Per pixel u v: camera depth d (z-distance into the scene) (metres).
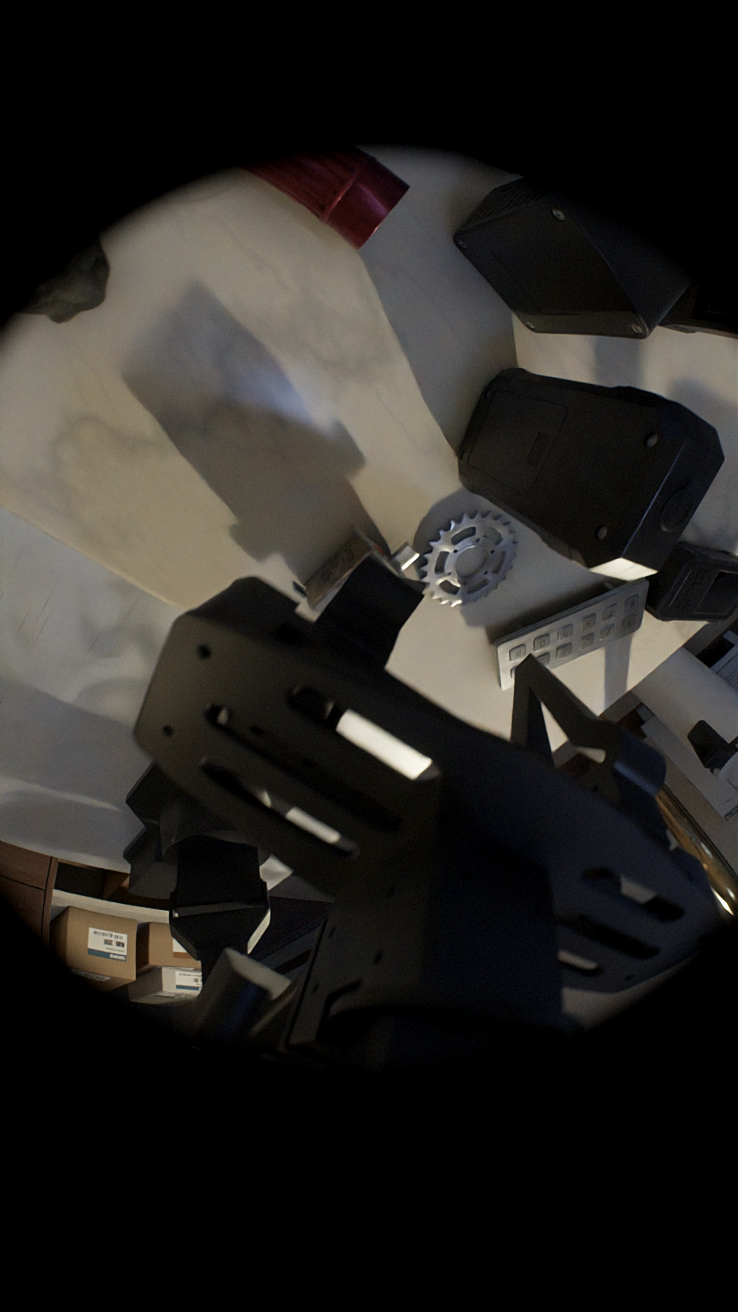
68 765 0.415
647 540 0.135
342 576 0.228
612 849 0.073
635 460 0.128
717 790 1.652
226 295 0.163
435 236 0.170
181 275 0.154
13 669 0.336
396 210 0.160
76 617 0.329
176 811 0.433
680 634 0.414
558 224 0.116
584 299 0.147
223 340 0.173
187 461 0.198
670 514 0.130
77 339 0.154
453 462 0.237
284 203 0.148
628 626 0.339
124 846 0.521
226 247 0.152
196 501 0.210
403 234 0.166
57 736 0.390
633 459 0.129
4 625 0.312
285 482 0.217
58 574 0.305
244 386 0.186
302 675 0.070
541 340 0.210
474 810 0.075
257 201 0.145
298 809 0.085
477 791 0.073
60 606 0.319
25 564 0.292
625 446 0.132
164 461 0.194
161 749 0.086
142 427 0.183
